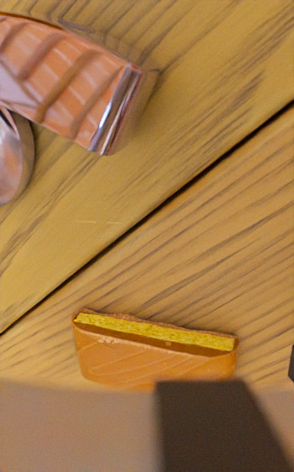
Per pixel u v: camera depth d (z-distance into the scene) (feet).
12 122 0.374
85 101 0.304
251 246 0.386
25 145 0.391
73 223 0.446
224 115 0.335
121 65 0.281
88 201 0.426
